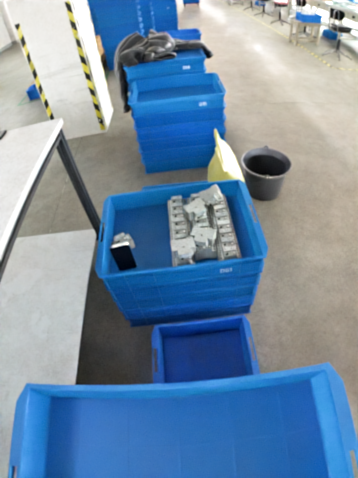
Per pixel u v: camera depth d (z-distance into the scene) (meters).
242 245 1.079
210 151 1.893
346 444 0.360
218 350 1.196
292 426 0.462
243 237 1.102
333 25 3.228
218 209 1.122
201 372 1.143
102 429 0.490
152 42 1.719
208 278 1.004
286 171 1.647
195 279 1.006
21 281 1.248
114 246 0.943
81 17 1.791
